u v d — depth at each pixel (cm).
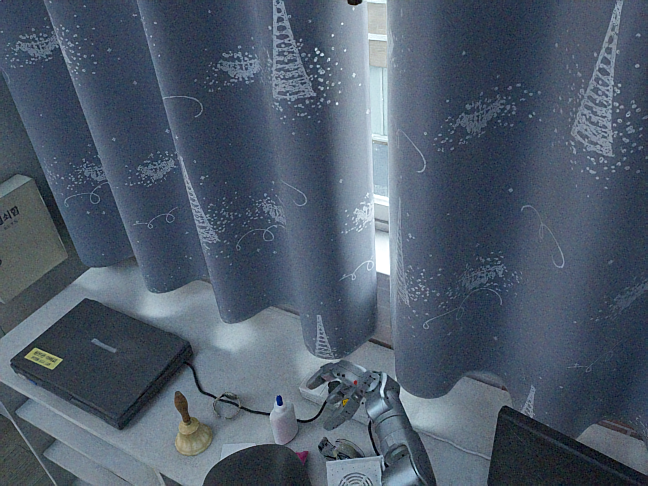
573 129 80.2
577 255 87.0
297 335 152.0
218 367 145.9
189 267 159.8
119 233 168.0
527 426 92.6
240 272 140.5
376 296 135.2
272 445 61.6
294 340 150.7
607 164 76.7
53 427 163.0
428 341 114.9
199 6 104.6
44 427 163.2
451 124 86.6
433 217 96.5
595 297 90.6
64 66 138.4
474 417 128.5
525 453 95.9
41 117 142.1
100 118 128.3
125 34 121.1
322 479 120.2
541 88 87.7
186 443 126.7
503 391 133.2
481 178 97.2
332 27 93.3
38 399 142.8
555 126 85.9
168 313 162.6
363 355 144.9
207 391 140.3
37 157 164.1
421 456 90.3
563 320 95.2
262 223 136.5
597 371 103.7
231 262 137.6
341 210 113.8
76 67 121.2
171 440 130.5
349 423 130.0
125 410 132.4
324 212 112.0
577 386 104.0
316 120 100.7
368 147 111.2
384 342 148.0
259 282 146.1
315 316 128.8
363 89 103.7
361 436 127.2
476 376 137.8
